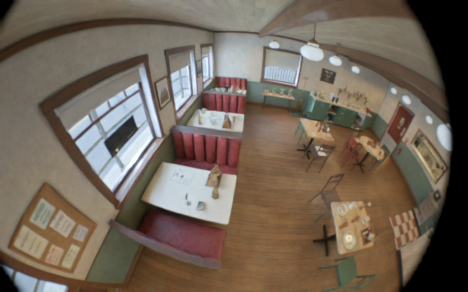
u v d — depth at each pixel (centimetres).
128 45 108.4
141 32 118.4
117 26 85.3
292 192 239.1
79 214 75.3
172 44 187.5
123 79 123.7
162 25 148.6
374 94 304.3
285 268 136.0
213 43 412.3
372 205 164.2
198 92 351.4
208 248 140.9
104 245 98.5
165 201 162.8
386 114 279.8
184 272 145.1
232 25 244.3
